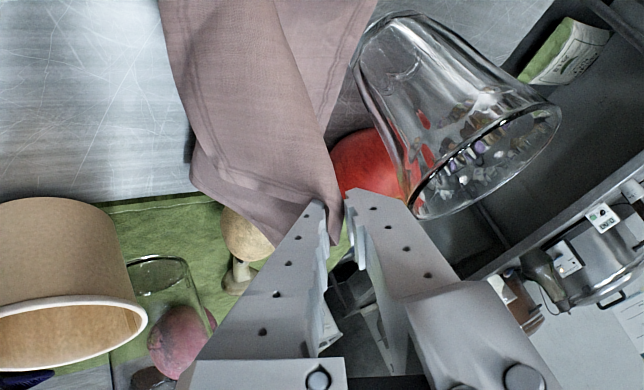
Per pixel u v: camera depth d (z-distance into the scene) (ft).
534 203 6.673
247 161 0.384
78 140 0.507
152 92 0.504
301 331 0.235
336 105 0.712
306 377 0.189
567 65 4.557
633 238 4.453
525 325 5.618
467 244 6.844
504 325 0.187
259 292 0.268
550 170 6.355
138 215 0.697
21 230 0.487
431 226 6.745
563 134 6.088
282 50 0.335
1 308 0.401
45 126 0.461
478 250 6.851
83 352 0.648
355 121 0.785
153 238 0.786
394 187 0.719
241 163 0.394
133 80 0.474
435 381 0.168
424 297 0.214
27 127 0.448
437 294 0.212
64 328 0.656
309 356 0.242
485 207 7.569
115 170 0.591
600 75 5.453
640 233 5.199
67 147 0.507
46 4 0.343
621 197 5.320
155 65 0.472
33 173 0.512
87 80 0.441
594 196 3.662
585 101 5.709
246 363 0.196
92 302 0.477
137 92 0.492
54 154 0.505
